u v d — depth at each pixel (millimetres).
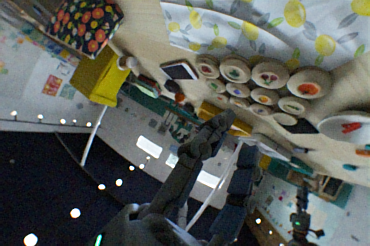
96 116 5273
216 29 128
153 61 338
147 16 152
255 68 142
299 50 80
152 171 5202
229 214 62
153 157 5289
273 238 2265
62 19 104
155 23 165
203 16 116
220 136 74
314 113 137
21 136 1518
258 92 188
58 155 2350
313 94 97
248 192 66
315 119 146
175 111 2172
